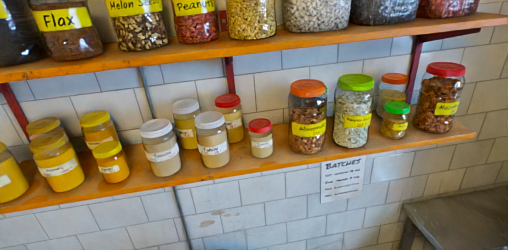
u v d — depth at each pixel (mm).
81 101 877
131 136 960
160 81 888
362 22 721
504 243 1129
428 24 682
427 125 873
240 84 937
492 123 1206
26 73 573
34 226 1069
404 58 991
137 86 883
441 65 821
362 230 1404
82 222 1098
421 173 1281
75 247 1152
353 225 1375
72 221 1088
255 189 1164
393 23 718
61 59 609
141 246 1210
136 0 604
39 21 575
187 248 1261
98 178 796
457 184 1357
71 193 745
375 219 1381
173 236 1213
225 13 812
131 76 866
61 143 713
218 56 621
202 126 732
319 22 683
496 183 1402
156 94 906
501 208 1288
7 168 713
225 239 1275
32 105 858
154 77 879
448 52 1008
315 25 686
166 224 1174
